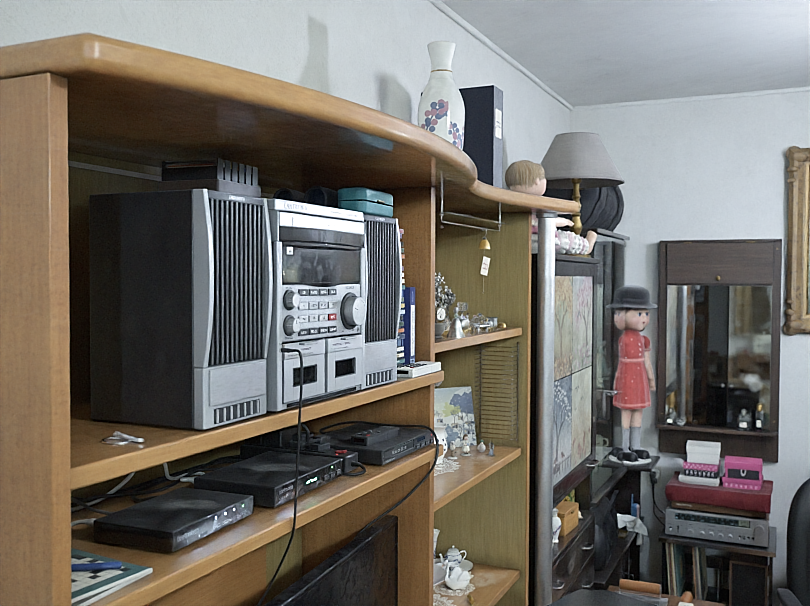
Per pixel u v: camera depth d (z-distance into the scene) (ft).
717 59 11.638
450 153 4.739
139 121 3.568
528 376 8.447
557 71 12.352
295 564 6.567
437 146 4.505
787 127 13.435
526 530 8.485
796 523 9.890
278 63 6.434
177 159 4.719
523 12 9.617
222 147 4.274
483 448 8.243
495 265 8.557
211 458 5.583
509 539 8.566
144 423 3.736
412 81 8.712
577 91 13.667
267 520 4.158
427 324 6.121
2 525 2.865
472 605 7.586
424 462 5.763
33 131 2.752
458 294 8.742
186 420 3.635
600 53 11.354
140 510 3.940
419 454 5.727
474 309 8.668
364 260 4.843
